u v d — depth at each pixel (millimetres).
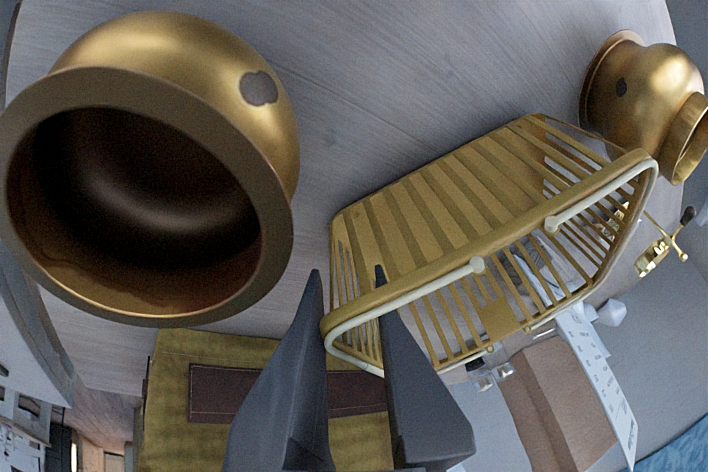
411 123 142
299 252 191
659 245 215
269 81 74
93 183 97
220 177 122
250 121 69
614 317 591
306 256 196
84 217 93
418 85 127
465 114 144
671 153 102
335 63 112
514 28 112
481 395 1413
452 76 127
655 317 815
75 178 88
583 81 139
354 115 132
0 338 176
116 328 205
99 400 2264
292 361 93
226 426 186
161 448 148
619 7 101
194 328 229
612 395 177
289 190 96
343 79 118
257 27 94
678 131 93
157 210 120
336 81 118
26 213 52
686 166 118
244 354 239
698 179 418
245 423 77
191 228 127
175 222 125
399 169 162
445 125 147
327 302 245
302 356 95
